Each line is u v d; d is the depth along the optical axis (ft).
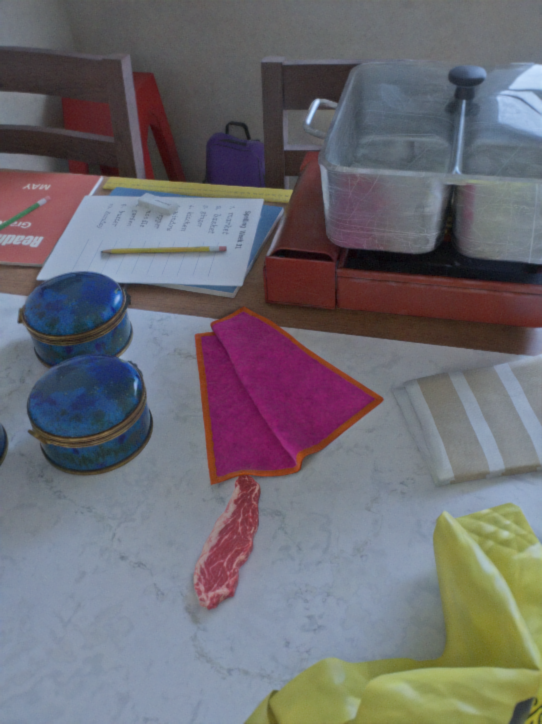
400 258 3.004
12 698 1.988
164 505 2.419
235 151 7.355
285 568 2.227
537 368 2.696
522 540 2.193
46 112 7.236
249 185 7.509
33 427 2.449
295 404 2.705
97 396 2.463
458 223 2.697
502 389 2.657
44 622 2.142
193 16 7.096
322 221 3.060
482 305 2.883
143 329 3.077
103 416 2.417
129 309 3.180
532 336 2.925
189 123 7.847
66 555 2.301
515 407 2.596
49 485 2.504
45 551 2.316
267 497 2.420
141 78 7.188
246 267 3.312
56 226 3.668
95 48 7.549
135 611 2.151
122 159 4.274
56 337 2.780
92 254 3.449
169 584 2.208
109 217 3.679
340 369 2.842
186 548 2.296
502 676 1.594
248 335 2.981
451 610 1.922
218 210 3.674
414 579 2.179
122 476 2.516
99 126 7.049
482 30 6.571
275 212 3.641
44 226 3.674
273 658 2.028
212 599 2.131
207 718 1.922
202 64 7.387
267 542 2.296
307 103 3.936
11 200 3.874
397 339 2.954
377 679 1.620
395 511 2.355
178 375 2.864
